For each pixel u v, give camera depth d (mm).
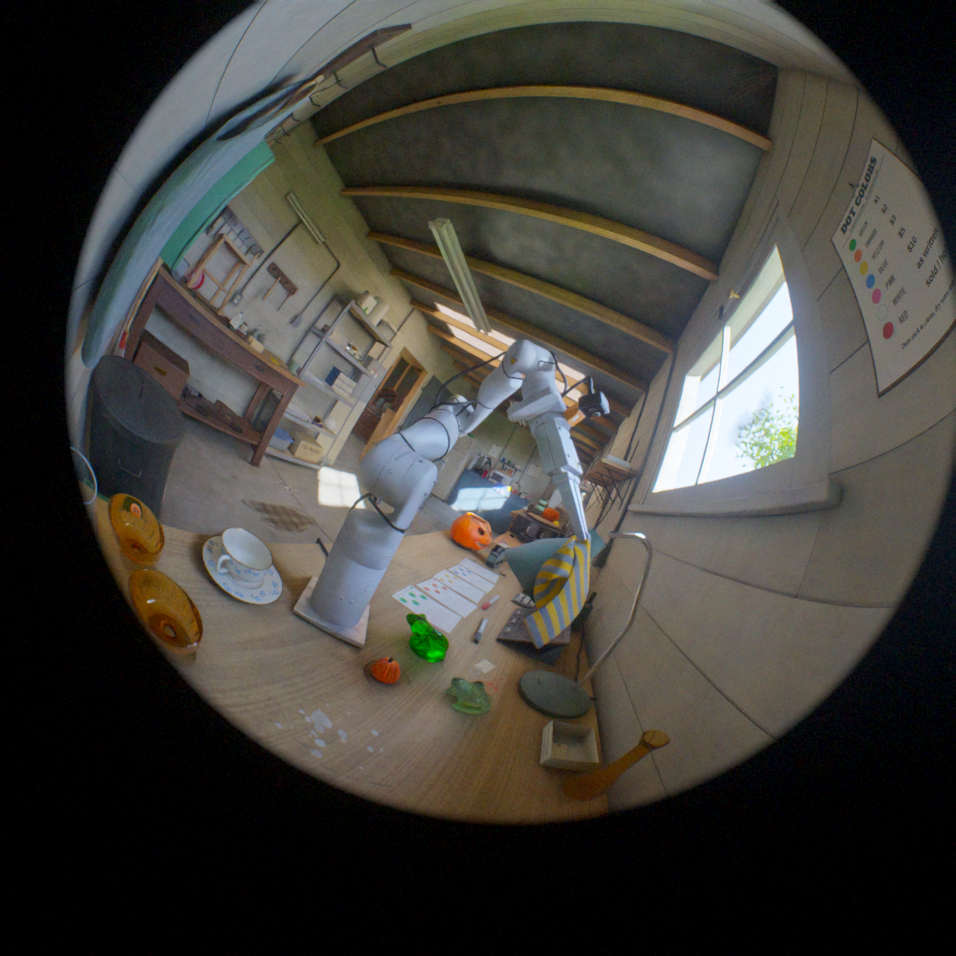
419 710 155
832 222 183
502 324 2715
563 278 1649
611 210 1054
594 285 1537
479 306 2253
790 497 190
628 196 944
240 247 1325
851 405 146
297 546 385
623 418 2842
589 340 2049
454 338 3974
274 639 136
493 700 228
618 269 1325
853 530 81
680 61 345
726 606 211
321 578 275
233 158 209
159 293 574
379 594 421
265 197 1346
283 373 1687
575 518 357
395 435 408
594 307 1634
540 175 1092
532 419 471
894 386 75
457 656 331
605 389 2551
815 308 255
